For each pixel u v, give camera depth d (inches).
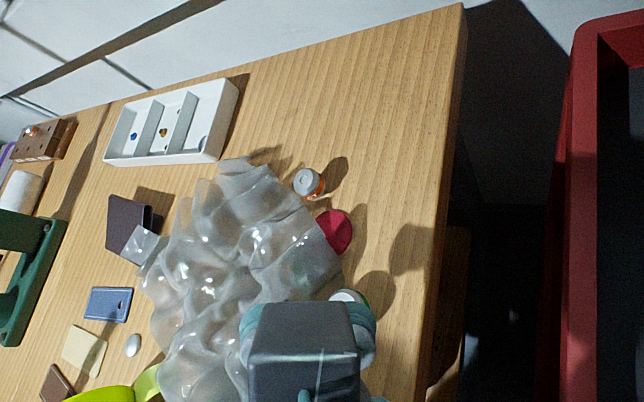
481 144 26.20
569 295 7.00
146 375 13.01
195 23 19.92
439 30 11.86
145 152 20.22
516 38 16.05
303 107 14.39
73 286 20.29
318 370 3.45
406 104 11.60
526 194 33.65
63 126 29.16
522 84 18.93
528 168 28.31
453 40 11.42
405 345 9.11
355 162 11.98
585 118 7.87
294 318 4.24
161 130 20.03
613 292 7.82
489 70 18.44
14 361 21.29
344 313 4.36
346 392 3.50
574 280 7.02
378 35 13.38
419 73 11.73
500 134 24.28
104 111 26.93
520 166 28.28
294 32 18.87
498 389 34.47
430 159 10.47
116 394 12.52
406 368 8.91
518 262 37.11
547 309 19.84
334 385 3.48
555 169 14.58
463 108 22.25
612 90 9.15
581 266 7.03
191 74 25.52
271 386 3.47
